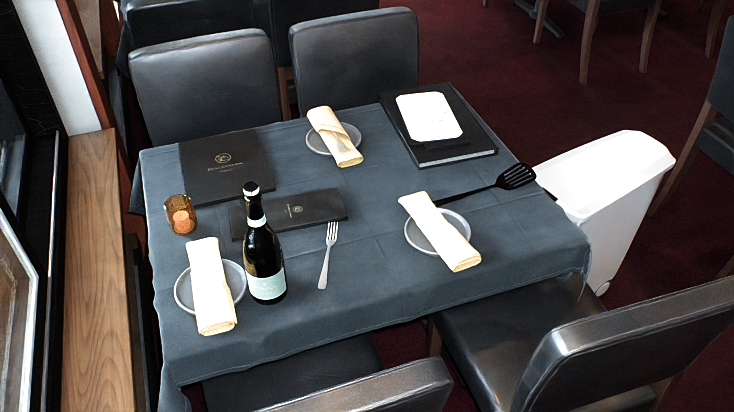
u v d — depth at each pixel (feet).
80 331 4.791
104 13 10.800
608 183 6.105
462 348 5.291
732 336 7.181
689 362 4.572
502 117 10.632
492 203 5.306
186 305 4.461
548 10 13.796
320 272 4.735
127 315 4.907
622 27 13.127
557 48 12.464
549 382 3.874
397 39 6.921
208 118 6.711
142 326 6.951
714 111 7.603
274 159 5.809
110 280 5.182
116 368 4.537
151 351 6.641
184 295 4.531
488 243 4.946
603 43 12.600
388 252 4.885
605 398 4.920
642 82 11.441
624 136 6.618
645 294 7.666
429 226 4.905
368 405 3.243
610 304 7.555
